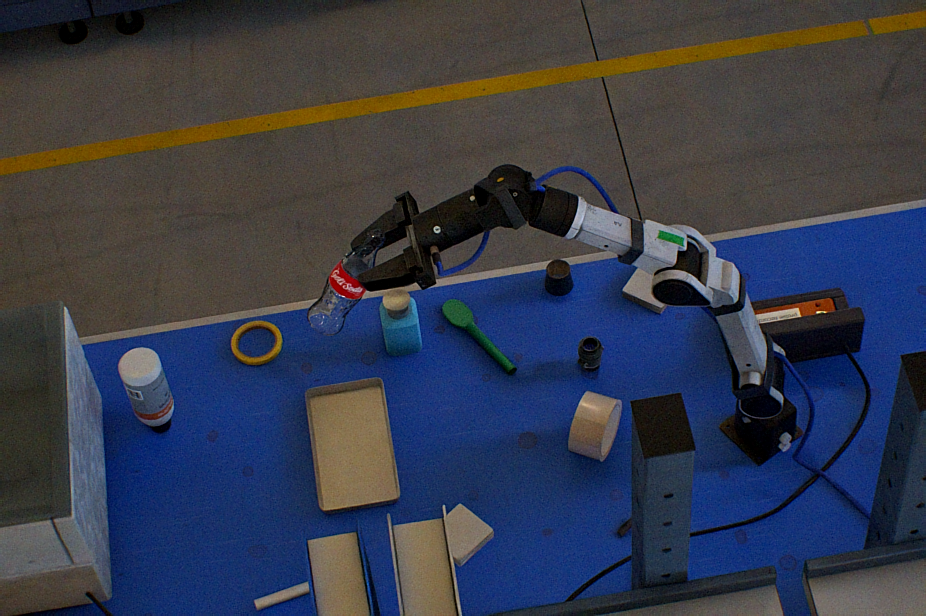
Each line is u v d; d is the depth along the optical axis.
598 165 4.283
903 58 4.405
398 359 2.967
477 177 4.289
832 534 2.727
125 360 2.802
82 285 4.195
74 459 2.623
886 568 1.901
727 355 2.919
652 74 4.433
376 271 2.504
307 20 4.625
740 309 2.572
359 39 4.573
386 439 2.878
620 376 2.917
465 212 2.474
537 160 4.305
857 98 4.342
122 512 2.841
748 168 4.244
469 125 4.383
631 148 4.305
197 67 4.561
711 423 2.854
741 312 2.584
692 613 1.889
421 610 1.594
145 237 4.262
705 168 4.254
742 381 2.684
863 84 4.366
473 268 4.139
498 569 2.737
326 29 4.602
